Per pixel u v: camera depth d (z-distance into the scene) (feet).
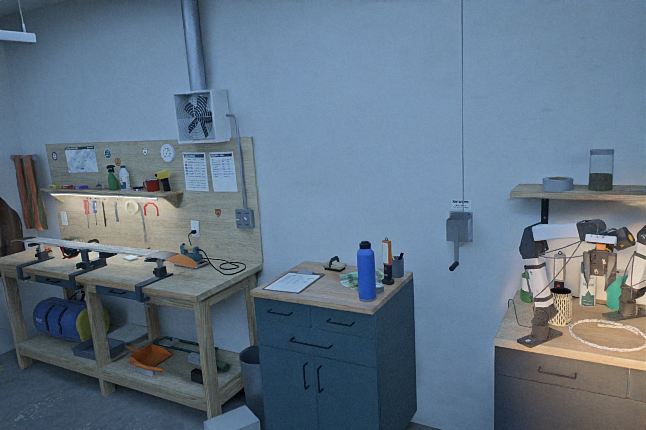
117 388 11.993
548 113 7.725
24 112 14.032
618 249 5.765
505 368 6.902
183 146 11.359
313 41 9.368
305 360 8.648
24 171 14.191
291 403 9.005
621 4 7.007
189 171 11.421
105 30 11.883
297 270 9.790
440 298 9.202
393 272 9.011
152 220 12.342
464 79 8.215
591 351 6.335
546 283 6.553
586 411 6.500
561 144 7.727
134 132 12.115
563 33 7.413
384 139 9.092
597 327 6.968
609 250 5.765
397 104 8.842
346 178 9.623
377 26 8.728
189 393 10.218
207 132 10.567
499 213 8.385
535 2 7.504
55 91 13.209
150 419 10.670
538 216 8.100
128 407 11.169
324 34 9.234
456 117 8.401
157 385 10.629
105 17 11.796
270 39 9.798
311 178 9.997
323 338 8.368
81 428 10.508
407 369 9.243
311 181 10.011
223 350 11.990
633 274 7.020
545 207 8.004
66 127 13.294
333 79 9.331
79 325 12.433
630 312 7.160
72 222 13.895
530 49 7.664
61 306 12.974
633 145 7.280
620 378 6.222
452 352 9.307
